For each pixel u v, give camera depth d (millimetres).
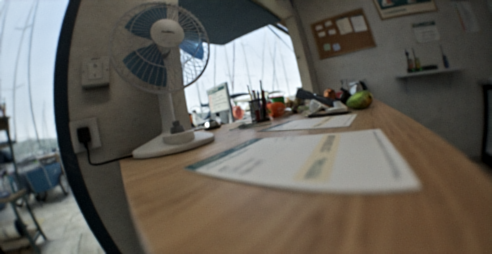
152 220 70
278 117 726
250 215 71
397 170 66
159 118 446
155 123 435
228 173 133
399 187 52
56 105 202
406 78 1051
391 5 925
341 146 140
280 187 94
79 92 258
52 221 715
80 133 241
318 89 1750
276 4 1269
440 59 728
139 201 93
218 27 1675
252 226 62
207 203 89
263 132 350
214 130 647
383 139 123
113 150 328
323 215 59
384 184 60
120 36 342
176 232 61
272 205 77
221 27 1687
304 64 1564
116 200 307
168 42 280
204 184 120
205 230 62
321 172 99
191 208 84
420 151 75
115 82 342
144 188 119
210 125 698
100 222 249
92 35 270
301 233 51
